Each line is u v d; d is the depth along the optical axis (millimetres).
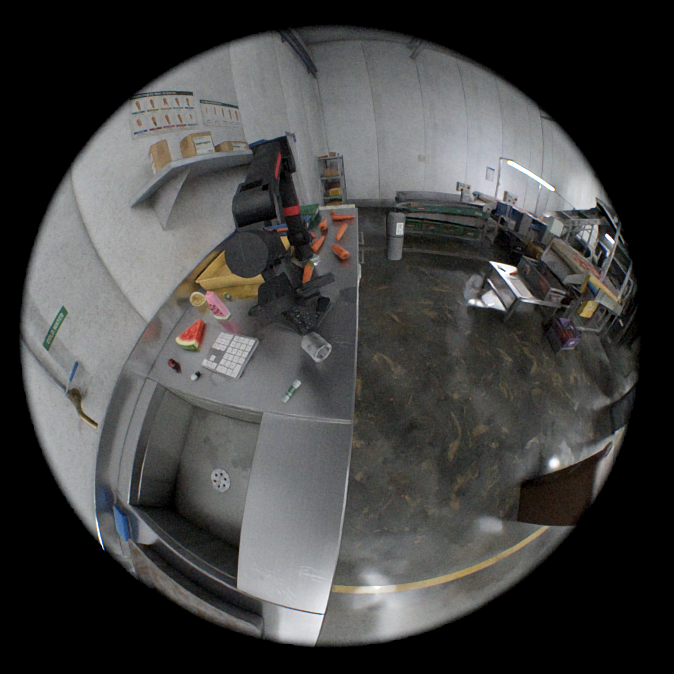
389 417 1101
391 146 2713
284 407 347
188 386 395
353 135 2625
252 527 195
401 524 654
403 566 439
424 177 3168
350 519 725
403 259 2240
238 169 766
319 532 192
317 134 2328
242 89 366
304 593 95
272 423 328
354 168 3335
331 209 1108
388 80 1137
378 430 1060
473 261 2151
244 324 510
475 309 1572
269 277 282
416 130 2202
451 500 675
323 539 183
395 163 3056
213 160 357
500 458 735
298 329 364
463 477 749
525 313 1442
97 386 229
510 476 619
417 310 1647
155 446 345
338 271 618
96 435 177
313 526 200
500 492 578
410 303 1714
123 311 343
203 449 461
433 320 1550
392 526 656
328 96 1756
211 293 473
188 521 276
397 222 1834
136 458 258
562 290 906
